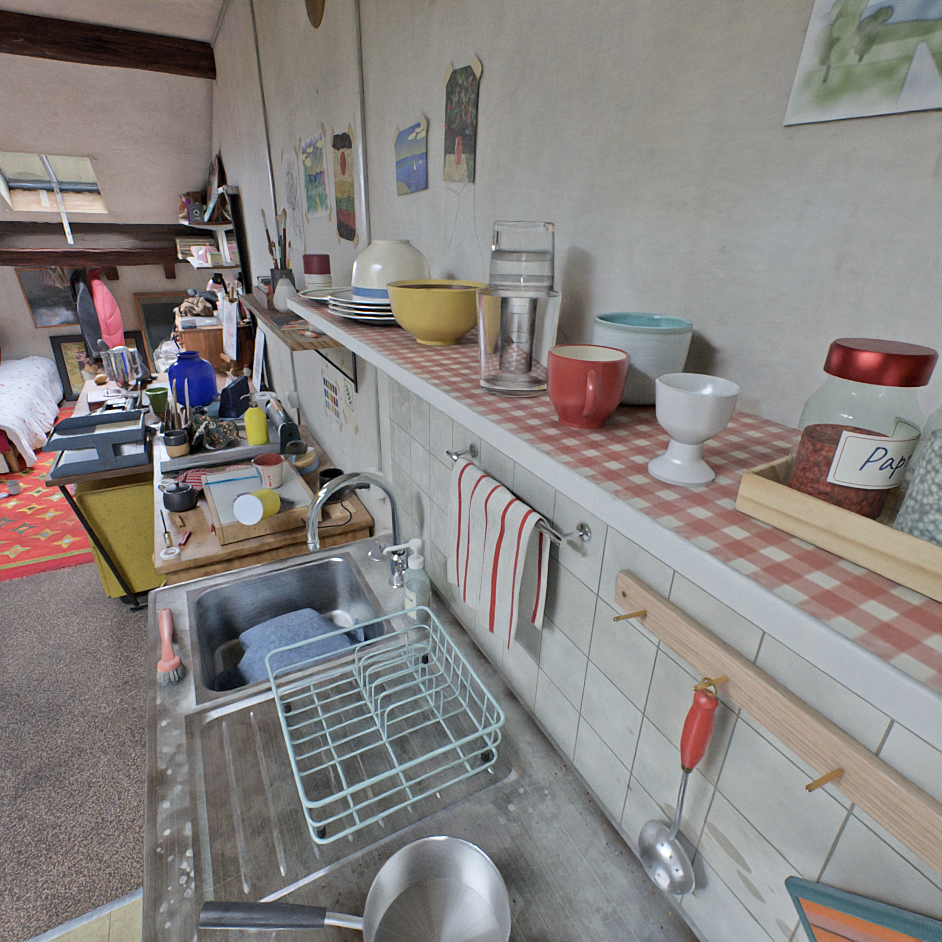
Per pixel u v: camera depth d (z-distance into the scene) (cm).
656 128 51.5
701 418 32.0
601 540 69.1
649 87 51.4
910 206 35.5
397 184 106.3
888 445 26.4
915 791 40.4
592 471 35.9
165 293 546.2
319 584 136.4
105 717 198.9
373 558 135.3
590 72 57.5
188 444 198.7
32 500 347.2
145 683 213.6
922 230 35.1
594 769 80.2
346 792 69.5
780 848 53.0
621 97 54.5
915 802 39.9
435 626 113.9
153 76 300.5
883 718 42.1
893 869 43.7
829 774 43.6
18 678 215.1
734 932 60.7
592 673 76.2
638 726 69.1
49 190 412.9
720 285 48.6
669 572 59.5
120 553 244.0
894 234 36.5
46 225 426.7
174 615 115.3
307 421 236.2
